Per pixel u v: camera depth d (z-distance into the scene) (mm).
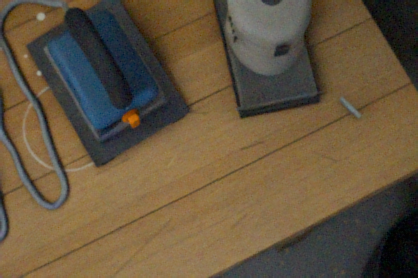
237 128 820
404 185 1693
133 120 776
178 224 790
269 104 809
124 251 783
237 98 818
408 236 1618
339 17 856
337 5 861
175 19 858
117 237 787
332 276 1637
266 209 794
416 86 1451
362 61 841
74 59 794
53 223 792
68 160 812
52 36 846
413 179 1697
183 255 781
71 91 795
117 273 776
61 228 791
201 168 808
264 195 798
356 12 858
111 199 799
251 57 786
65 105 822
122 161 810
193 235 787
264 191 799
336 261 1646
